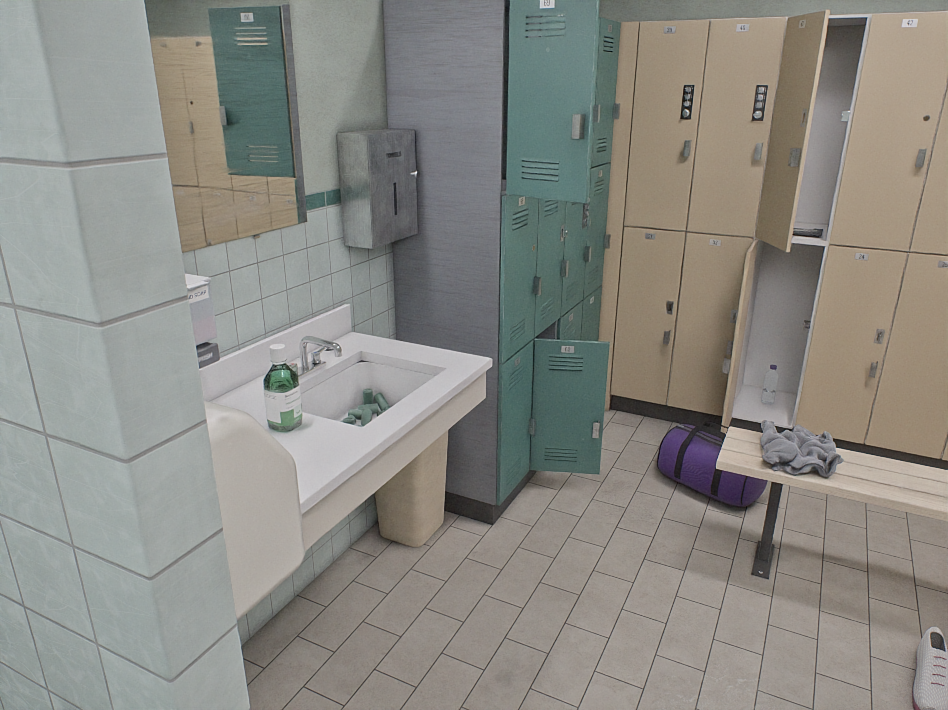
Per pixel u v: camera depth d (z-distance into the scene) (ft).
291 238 6.897
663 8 11.360
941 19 8.631
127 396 1.680
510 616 7.659
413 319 8.738
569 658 7.102
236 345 6.471
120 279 1.611
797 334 12.003
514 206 7.902
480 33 7.186
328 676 6.877
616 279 11.615
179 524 1.895
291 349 7.076
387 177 7.512
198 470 1.924
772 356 12.312
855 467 7.794
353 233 7.556
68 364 1.688
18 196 1.565
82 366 1.664
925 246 9.470
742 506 9.513
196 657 2.038
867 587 8.120
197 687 2.062
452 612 7.714
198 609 2.013
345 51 7.165
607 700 6.620
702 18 11.151
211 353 5.712
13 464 1.974
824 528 9.196
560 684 6.795
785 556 8.648
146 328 1.696
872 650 7.216
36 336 1.712
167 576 1.887
